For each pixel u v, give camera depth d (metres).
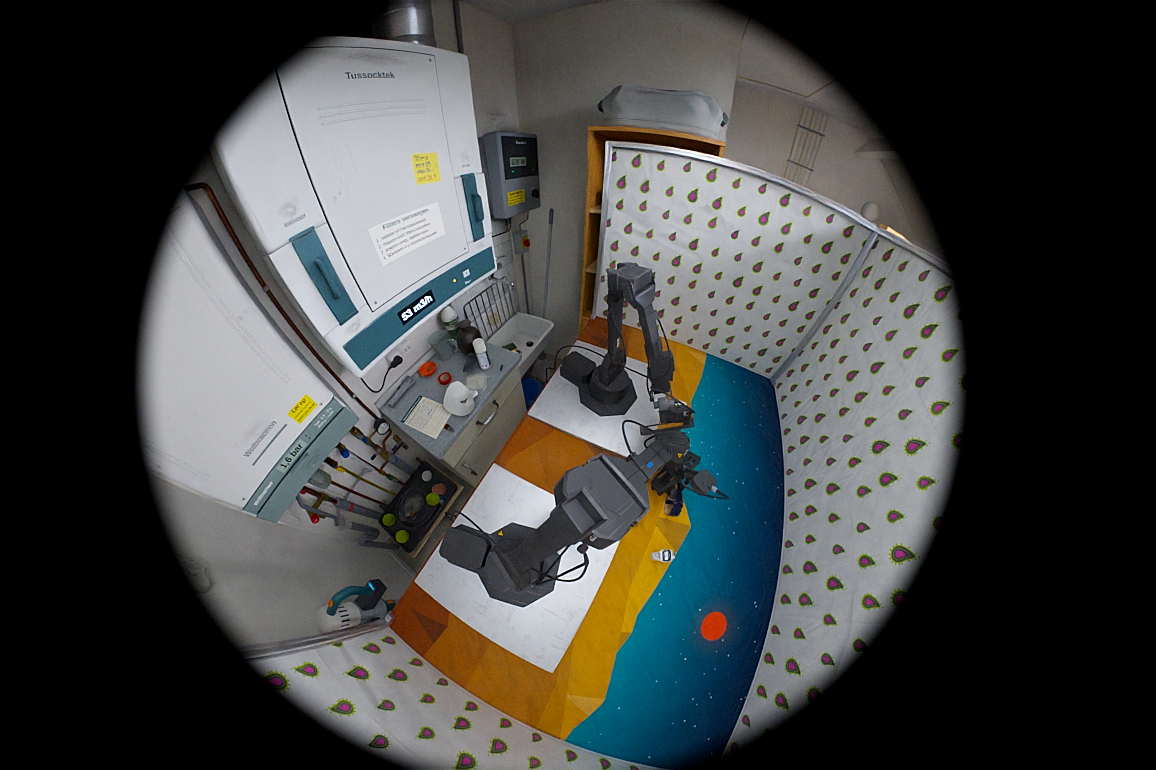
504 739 0.157
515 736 0.171
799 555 0.345
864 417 0.307
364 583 0.646
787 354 0.726
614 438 0.699
